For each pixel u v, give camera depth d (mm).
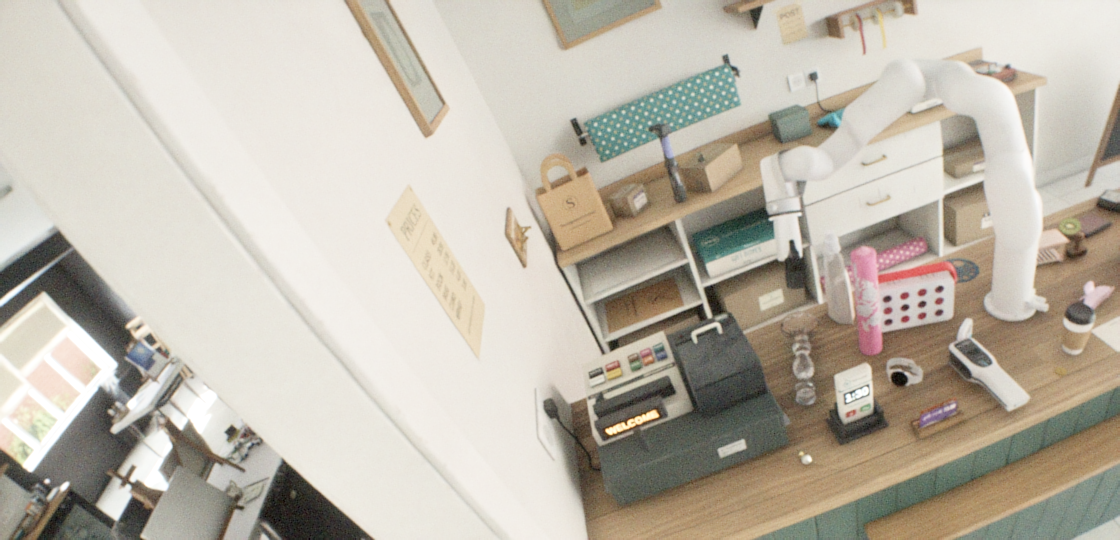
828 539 1176
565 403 1522
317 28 765
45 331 5810
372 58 984
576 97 2276
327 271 554
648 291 2803
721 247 2461
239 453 2744
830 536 1169
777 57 2205
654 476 1177
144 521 2576
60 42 302
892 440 1045
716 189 2212
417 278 836
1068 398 914
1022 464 1061
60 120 341
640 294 2814
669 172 2166
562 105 2295
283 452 624
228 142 445
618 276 2544
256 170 478
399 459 643
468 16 1997
